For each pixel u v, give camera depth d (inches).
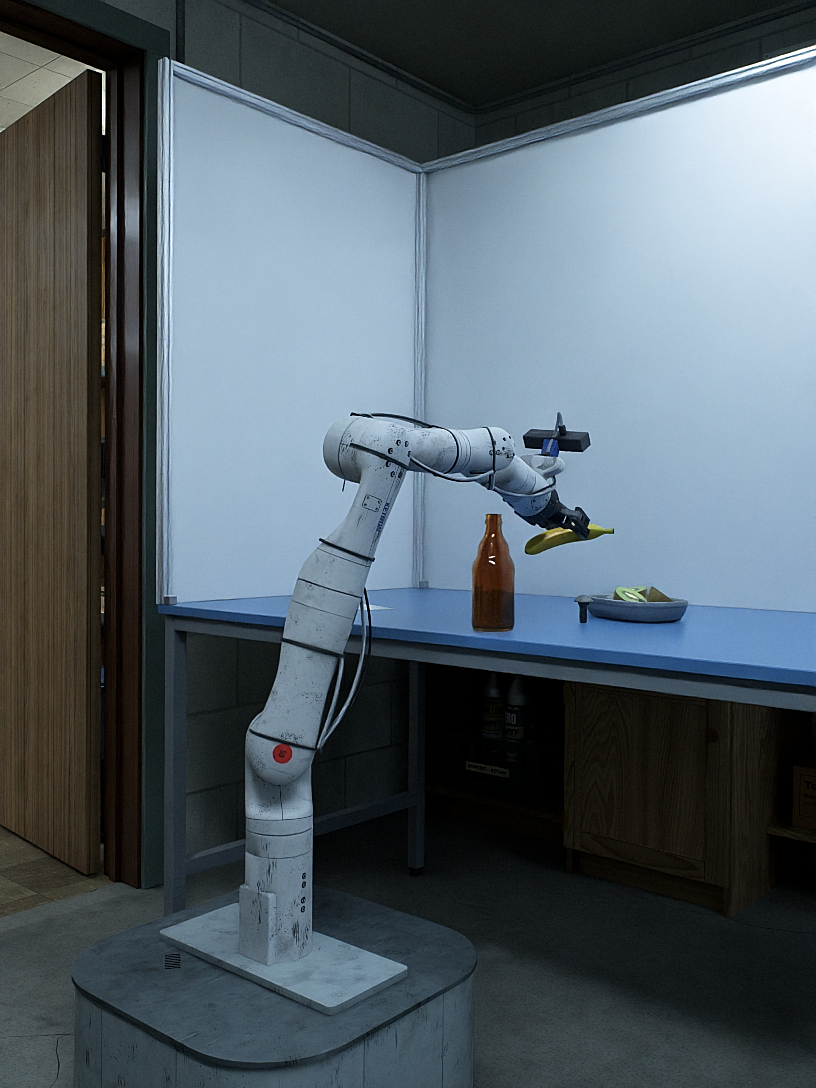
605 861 100.75
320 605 52.78
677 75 114.77
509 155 94.58
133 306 96.44
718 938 86.60
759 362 79.00
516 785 118.92
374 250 96.96
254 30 105.64
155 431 96.74
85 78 98.46
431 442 59.11
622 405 86.99
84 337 99.07
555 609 77.38
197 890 96.81
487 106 132.49
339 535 53.00
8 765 114.16
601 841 98.78
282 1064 44.28
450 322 99.47
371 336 96.89
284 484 88.96
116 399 97.70
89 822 99.94
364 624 56.73
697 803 92.33
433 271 100.84
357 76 117.22
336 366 93.46
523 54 118.69
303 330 90.29
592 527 73.86
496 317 95.76
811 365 76.35
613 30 112.74
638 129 85.72
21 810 111.51
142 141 95.75
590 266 88.94
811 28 104.86
